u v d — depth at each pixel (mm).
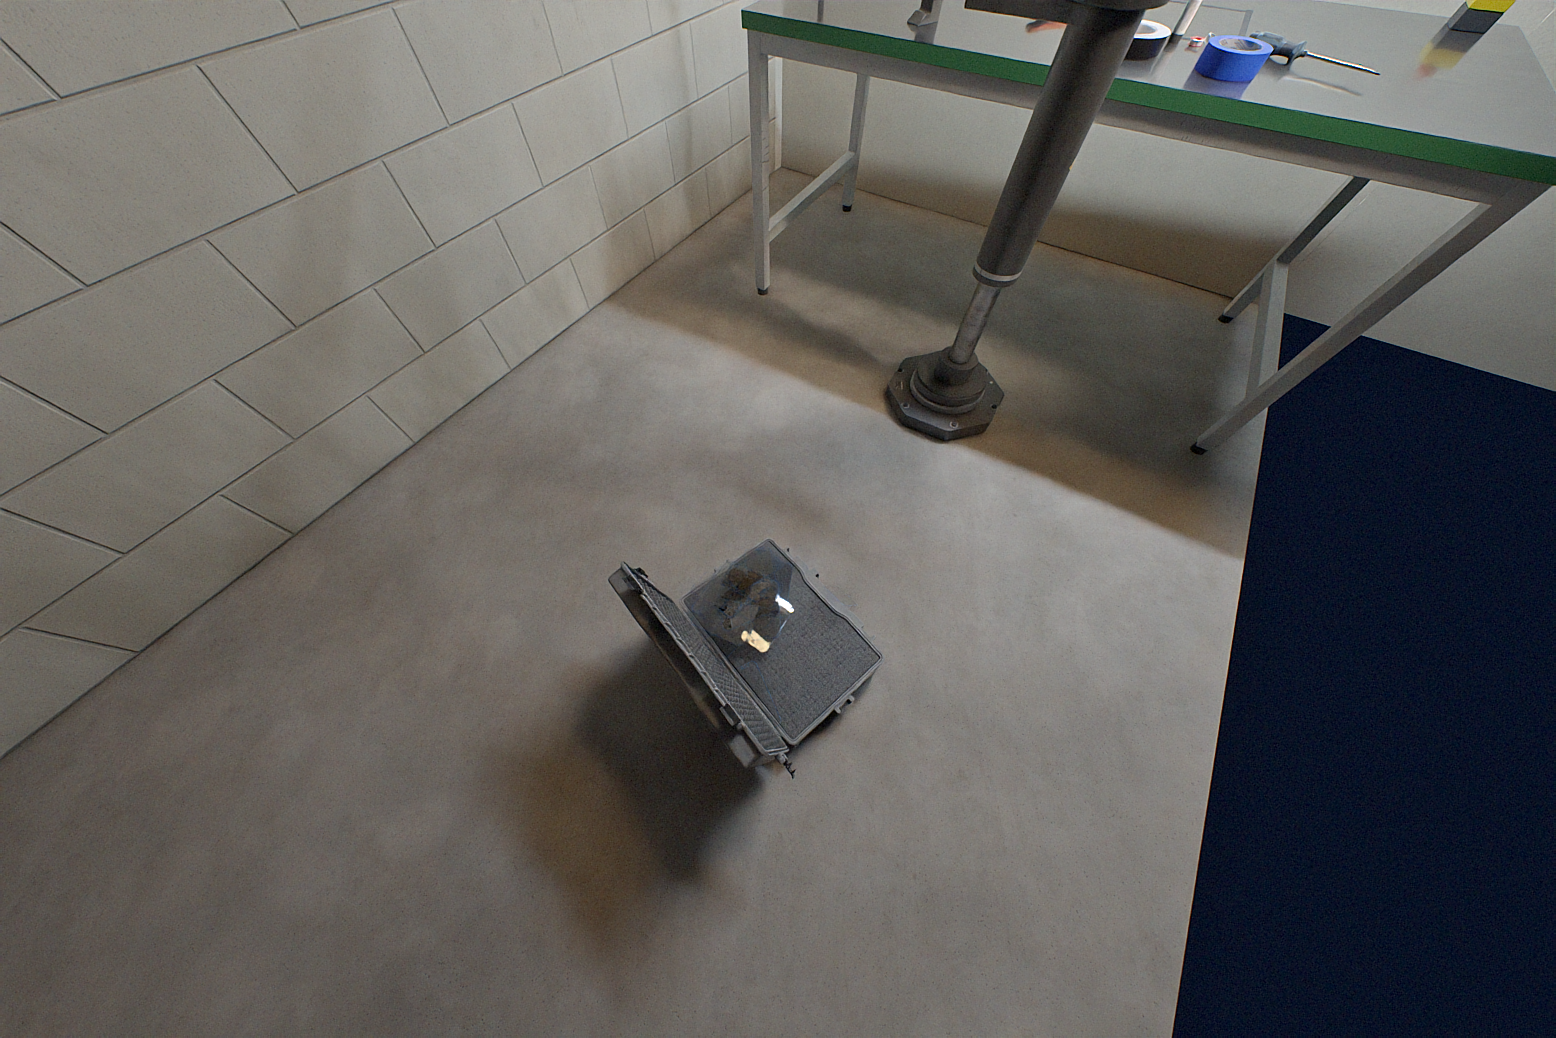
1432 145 802
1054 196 969
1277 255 1526
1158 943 849
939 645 1125
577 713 1051
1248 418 1269
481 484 1368
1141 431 1459
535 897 886
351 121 998
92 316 840
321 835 937
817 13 1137
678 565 1234
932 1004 810
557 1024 800
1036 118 883
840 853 919
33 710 1013
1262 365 1277
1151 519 1299
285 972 835
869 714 1047
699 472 1387
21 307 777
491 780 985
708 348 1661
